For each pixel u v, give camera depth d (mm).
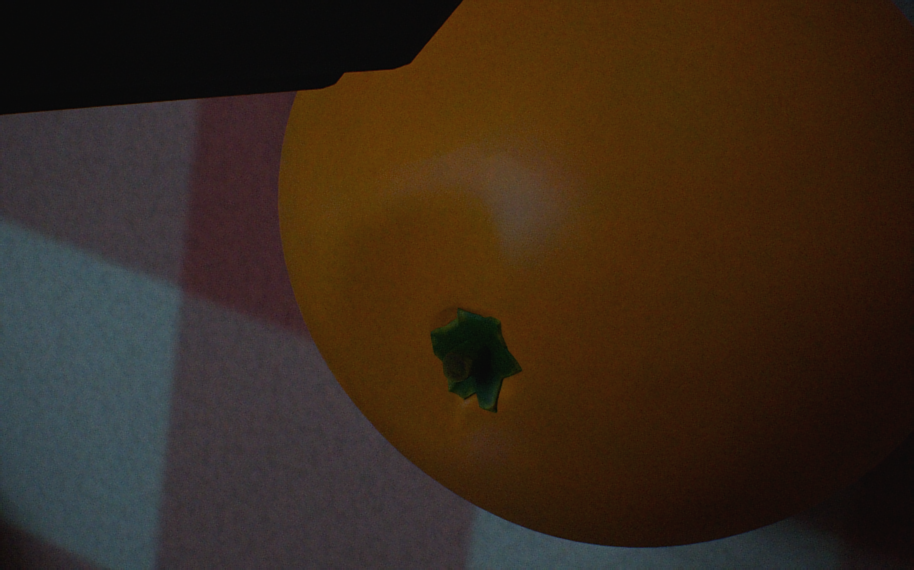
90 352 239
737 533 168
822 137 152
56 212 236
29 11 51
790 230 150
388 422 164
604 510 160
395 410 163
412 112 155
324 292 160
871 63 157
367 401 165
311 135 162
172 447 237
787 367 152
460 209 152
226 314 228
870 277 153
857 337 154
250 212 223
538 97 152
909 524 198
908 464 197
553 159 150
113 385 239
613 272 149
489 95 153
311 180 161
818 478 161
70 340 240
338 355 163
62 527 249
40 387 244
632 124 150
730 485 157
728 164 150
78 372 241
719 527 164
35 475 248
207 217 226
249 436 232
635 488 157
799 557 205
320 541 231
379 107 157
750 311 150
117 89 60
